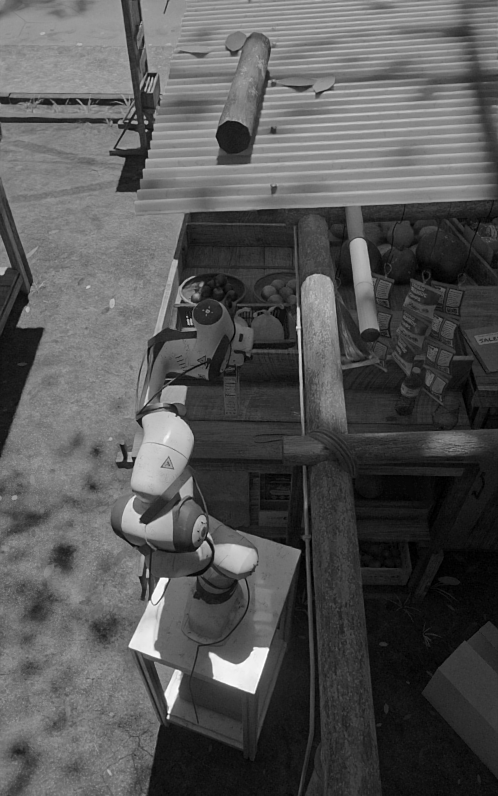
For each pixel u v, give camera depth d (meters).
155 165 1.283
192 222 3.229
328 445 0.922
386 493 2.580
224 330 1.473
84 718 2.480
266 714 2.490
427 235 2.778
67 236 4.586
